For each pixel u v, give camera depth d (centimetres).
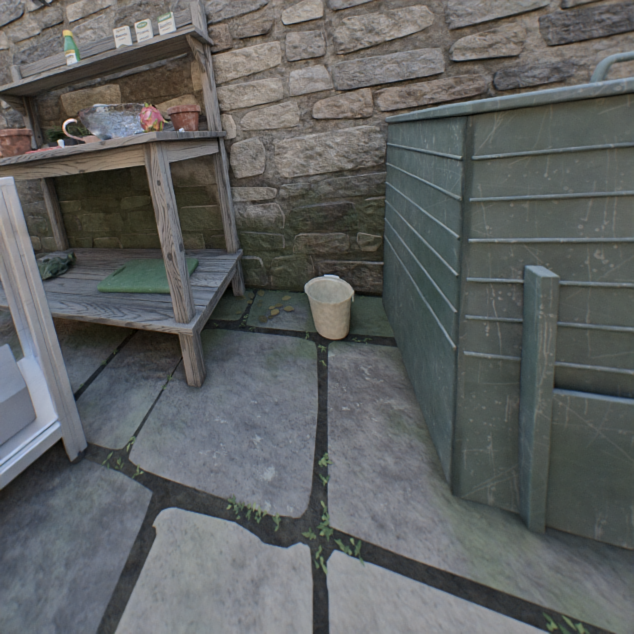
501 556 44.4
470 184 44.5
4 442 60.6
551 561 43.2
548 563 43.1
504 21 85.7
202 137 96.0
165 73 126.9
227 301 126.8
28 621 44.6
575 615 38.5
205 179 130.7
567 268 41.9
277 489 56.8
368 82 100.1
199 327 88.0
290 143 114.5
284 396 76.8
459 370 48.8
